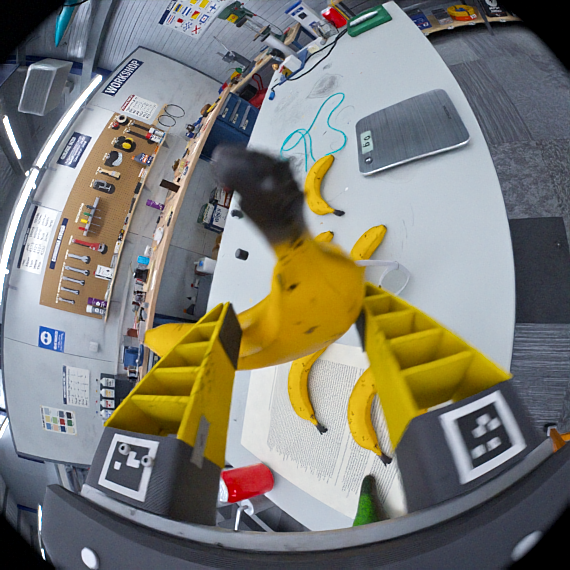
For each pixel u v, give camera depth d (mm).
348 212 424
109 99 1657
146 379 72
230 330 102
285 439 411
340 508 280
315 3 1227
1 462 2129
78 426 1555
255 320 111
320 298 62
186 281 2492
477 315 230
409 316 77
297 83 726
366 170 387
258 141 816
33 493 2684
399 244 336
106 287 1897
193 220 2533
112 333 1942
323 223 467
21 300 1281
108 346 1904
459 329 245
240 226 734
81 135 1542
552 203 563
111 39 1356
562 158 460
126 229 1916
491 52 633
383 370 67
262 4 1292
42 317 1442
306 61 726
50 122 2628
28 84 891
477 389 53
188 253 2504
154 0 948
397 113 347
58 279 1557
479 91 828
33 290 1380
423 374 56
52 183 1430
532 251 666
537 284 634
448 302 264
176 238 2407
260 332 106
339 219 438
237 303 643
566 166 449
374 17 454
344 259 62
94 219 1783
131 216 1941
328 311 66
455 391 63
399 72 368
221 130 2058
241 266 671
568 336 464
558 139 448
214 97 2584
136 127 1947
